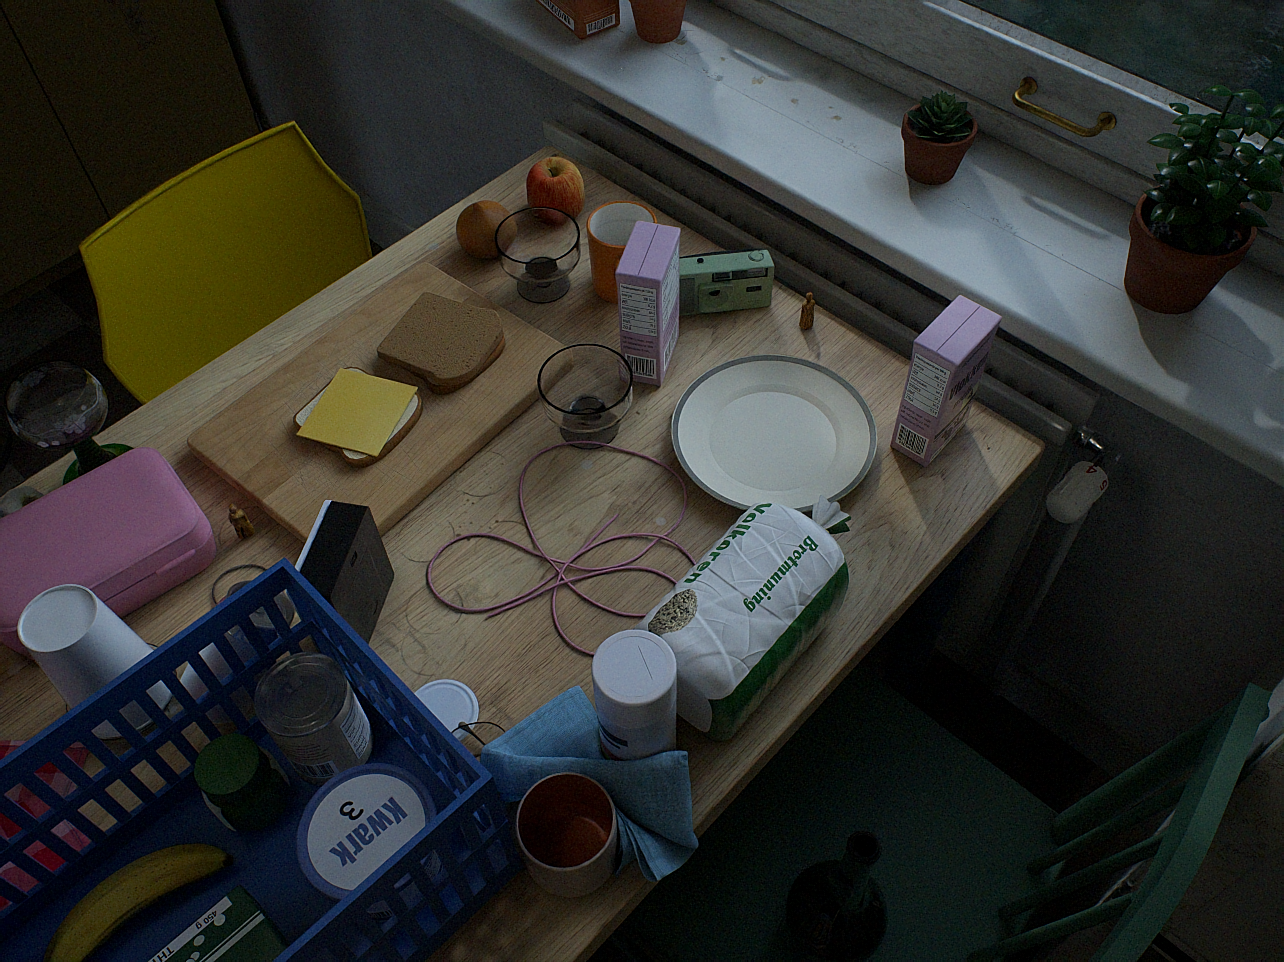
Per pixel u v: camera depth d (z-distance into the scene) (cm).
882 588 110.2
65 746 83.2
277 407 123.0
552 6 153.1
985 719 182.7
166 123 241.8
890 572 111.3
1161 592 146.0
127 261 142.9
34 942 91.1
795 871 123.9
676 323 127.1
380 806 88.6
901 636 152.3
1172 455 130.7
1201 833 83.3
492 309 127.9
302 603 94.4
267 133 149.4
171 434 123.8
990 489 117.1
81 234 241.3
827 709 135.4
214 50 240.7
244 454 119.1
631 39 150.7
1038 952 158.8
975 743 180.2
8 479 216.5
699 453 119.2
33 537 106.8
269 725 90.5
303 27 219.8
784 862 124.5
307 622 96.4
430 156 215.1
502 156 196.3
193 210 148.1
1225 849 97.9
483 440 121.0
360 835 87.2
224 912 87.6
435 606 110.0
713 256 129.7
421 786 89.3
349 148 238.7
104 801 90.4
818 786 129.6
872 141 136.5
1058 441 127.4
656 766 91.6
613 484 118.5
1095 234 125.6
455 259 140.0
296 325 133.6
